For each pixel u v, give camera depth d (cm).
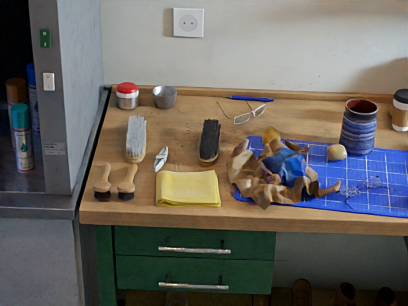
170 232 186.9
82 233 193.5
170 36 222.6
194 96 229.4
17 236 187.7
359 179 193.8
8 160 196.9
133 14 219.5
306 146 206.5
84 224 196.2
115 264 196.6
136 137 200.3
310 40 221.9
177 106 224.0
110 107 222.5
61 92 171.0
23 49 212.1
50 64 167.5
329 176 194.6
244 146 198.0
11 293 197.2
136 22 220.7
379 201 185.9
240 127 214.8
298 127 215.6
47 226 185.8
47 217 181.9
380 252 260.5
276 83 229.3
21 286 195.9
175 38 222.9
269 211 182.0
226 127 214.6
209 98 228.6
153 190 188.1
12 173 192.0
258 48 223.7
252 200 185.1
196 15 218.1
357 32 220.2
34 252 190.0
